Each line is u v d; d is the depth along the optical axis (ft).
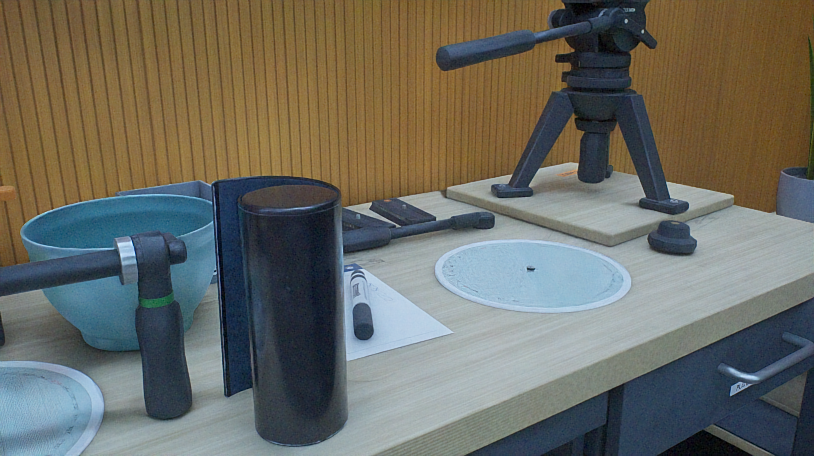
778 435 4.071
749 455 4.940
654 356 2.021
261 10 3.002
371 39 3.350
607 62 3.092
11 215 2.638
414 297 2.280
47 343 1.961
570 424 1.945
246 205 1.359
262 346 1.438
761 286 2.372
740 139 5.495
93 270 1.429
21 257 2.694
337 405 1.517
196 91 2.926
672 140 4.973
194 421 1.584
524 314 2.150
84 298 1.755
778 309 2.416
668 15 4.601
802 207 4.297
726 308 2.202
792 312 2.578
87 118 2.708
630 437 2.131
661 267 2.551
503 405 1.678
